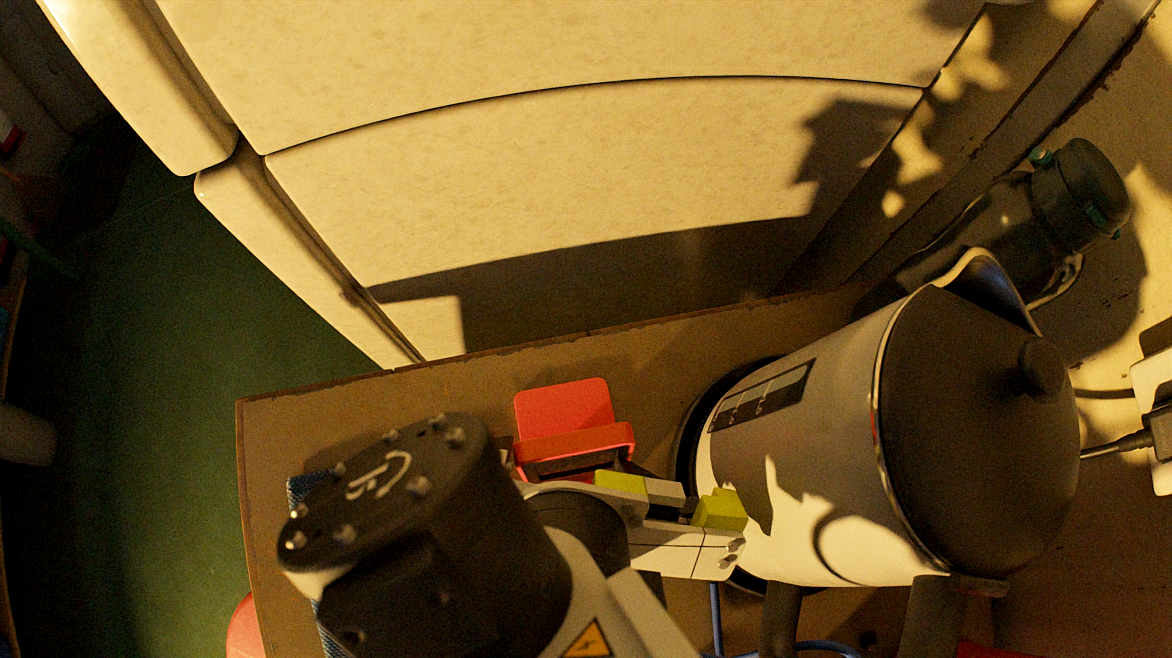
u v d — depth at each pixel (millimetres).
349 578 71
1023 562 115
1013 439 125
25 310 1111
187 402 1053
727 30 222
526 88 242
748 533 238
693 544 202
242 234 283
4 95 817
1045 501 119
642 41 224
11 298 940
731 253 493
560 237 399
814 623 301
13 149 919
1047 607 245
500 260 412
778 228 458
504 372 359
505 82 234
